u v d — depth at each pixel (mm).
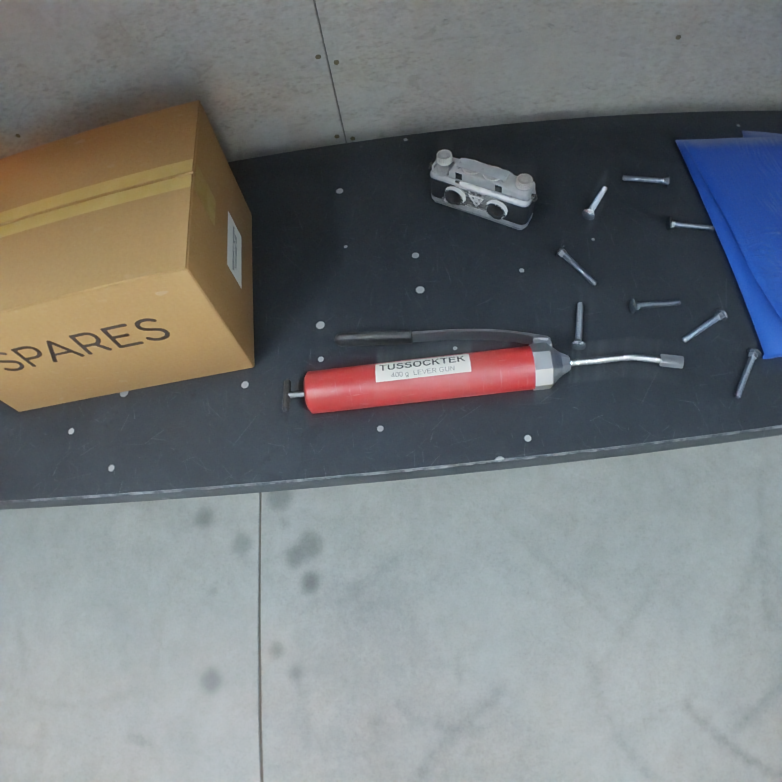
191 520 956
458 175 839
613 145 931
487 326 802
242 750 789
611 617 816
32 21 751
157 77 884
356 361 802
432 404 761
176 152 688
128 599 907
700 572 825
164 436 785
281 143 1044
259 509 955
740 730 718
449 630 837
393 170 955
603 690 772
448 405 757
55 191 690
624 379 745
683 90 962
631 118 957
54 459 789
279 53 871
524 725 766
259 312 857
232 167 1007
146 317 670
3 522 992
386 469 729
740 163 873
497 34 863
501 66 919
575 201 884
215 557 924
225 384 810
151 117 730
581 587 840
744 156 879
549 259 841
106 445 789
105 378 782
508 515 902
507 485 923
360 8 811
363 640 844
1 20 737
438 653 824
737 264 793
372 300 843
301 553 912
